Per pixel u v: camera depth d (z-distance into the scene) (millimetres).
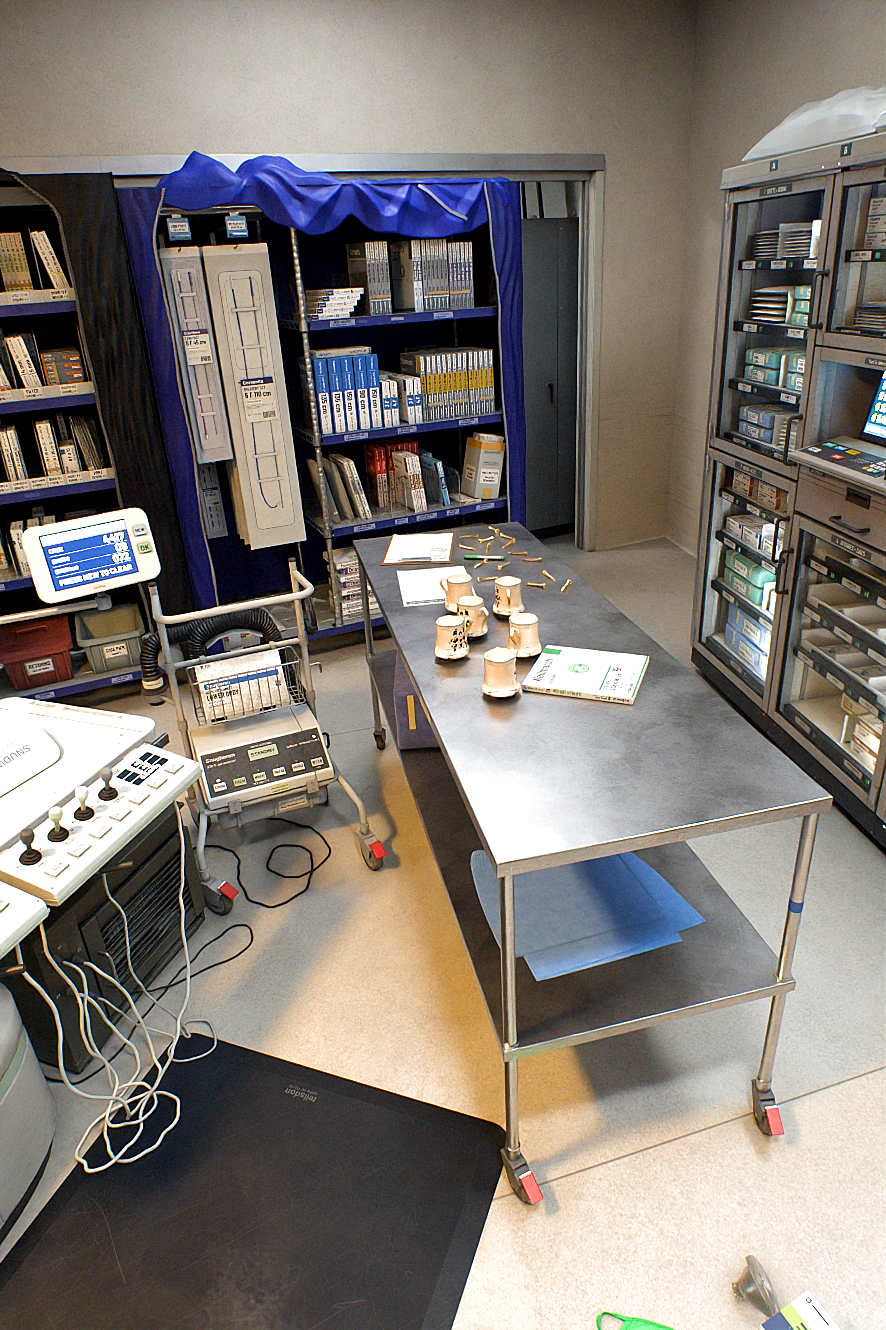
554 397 5250
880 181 2186
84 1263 1589
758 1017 2052
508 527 2975
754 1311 1471
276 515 3707
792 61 3623
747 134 4048
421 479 3903
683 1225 1615
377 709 3192
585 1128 1812
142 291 3060
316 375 3514
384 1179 1718
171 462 3342
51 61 3300
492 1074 1947
